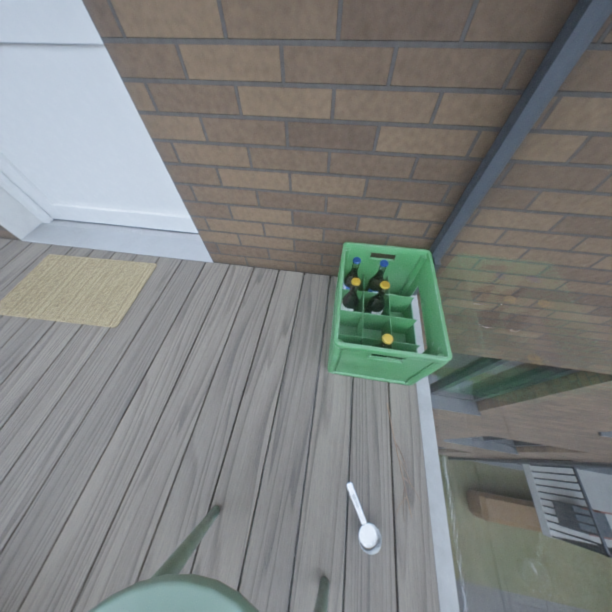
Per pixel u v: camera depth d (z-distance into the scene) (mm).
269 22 461
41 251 1195
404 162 632
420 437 711
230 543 588
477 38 436
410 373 706
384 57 475
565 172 591
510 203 677
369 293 872
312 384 804
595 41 418
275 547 583
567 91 474
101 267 1121
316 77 517
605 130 514
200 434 724
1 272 1117
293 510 621
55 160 1026
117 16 488
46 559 582
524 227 731
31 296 1028
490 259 855
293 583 549
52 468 682
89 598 540
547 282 903
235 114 601
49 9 623
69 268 1120
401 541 586
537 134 538
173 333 922
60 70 746
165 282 1068
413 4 416
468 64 465
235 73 534
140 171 1003
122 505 632
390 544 583
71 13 622
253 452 696
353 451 694
